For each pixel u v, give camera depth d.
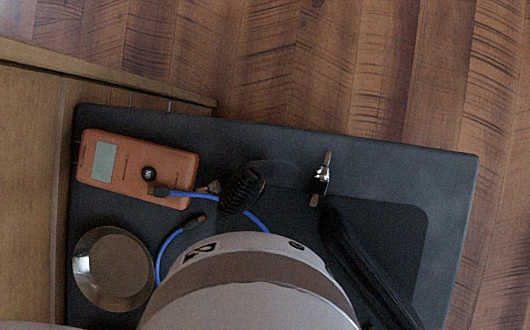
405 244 0.441
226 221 0.460
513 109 1.079
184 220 0.468
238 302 0.103
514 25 1.050
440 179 0.431
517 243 1.119
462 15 1.065
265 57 1.140
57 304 0.488
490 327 1.155
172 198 0.439
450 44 1.079
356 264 0.348
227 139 0.451
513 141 1.089
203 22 1.148
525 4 1.039
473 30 1.067
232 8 1.134
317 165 0.444
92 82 0.506
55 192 0.462
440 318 0.448
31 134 0.400
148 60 1.178
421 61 1.094
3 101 0.350
